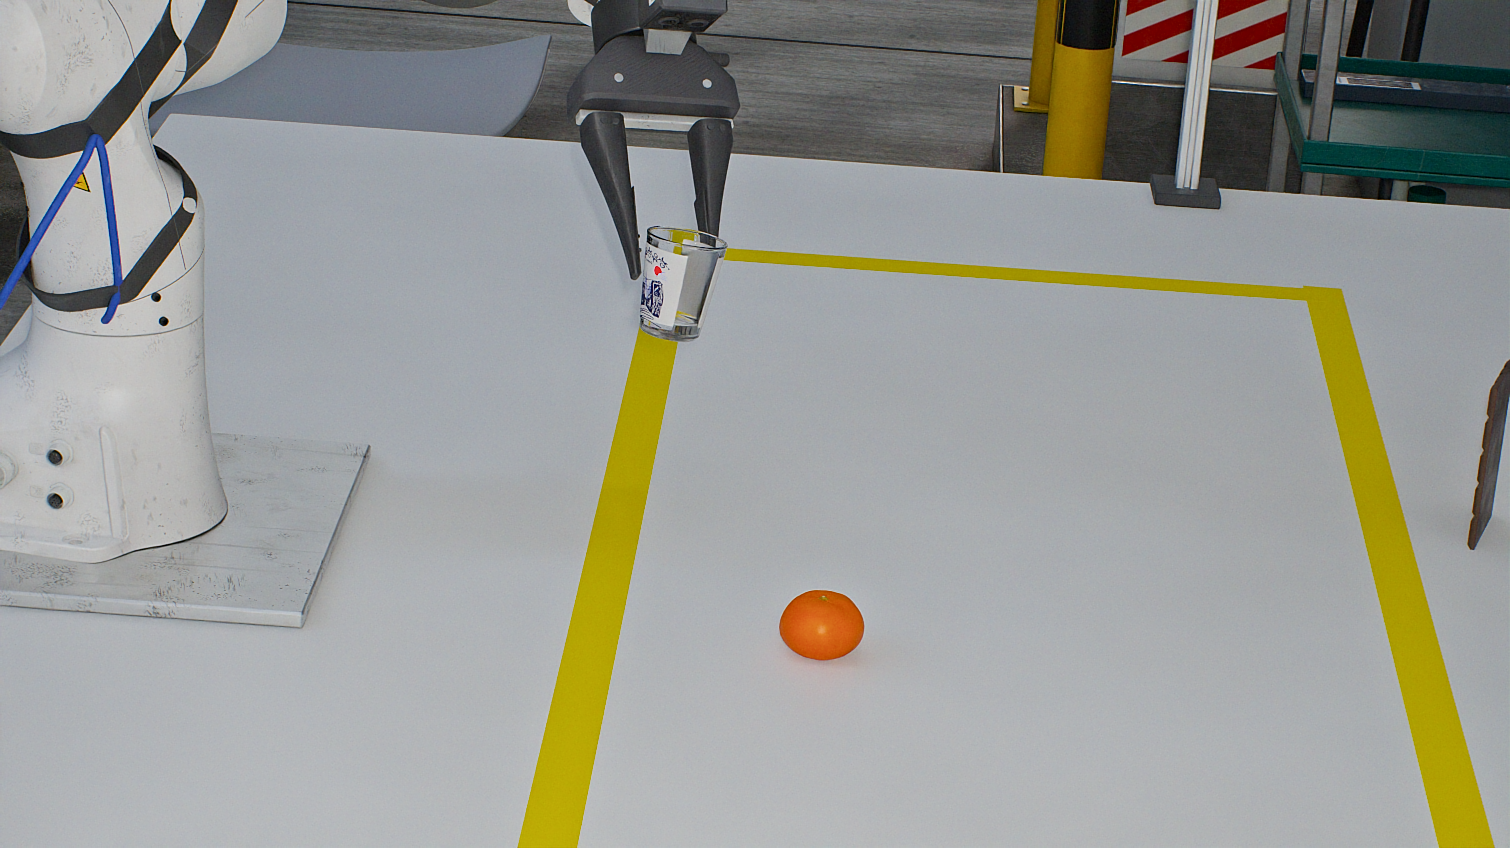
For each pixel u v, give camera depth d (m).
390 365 2.596
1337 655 2.206
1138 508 2.420
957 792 1.992
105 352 2.182
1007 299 2.832
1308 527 2.407
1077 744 2.061
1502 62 5.353
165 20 2.117
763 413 2.550
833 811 1.960
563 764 1.994
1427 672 2.189
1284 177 4.706
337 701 2.053
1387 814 2.000
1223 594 2.287
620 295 2.780
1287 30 4.634
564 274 2.821
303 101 4.196
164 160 2.223
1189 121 3.097
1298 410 2.627
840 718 2.074
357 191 2.996
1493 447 2.381
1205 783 2.023
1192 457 2.520
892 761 2.024
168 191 2.160
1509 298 2.917
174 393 2.212
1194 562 2.335
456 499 2.358
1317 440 2.569
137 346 2.185
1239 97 5.410
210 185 2.986
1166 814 1.982
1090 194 3.125
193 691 2.053
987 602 2.250
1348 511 2.439
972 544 2.340
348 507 2.318
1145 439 2.549
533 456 2.441
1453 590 2.317
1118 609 2.253
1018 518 2.389
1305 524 2.411
